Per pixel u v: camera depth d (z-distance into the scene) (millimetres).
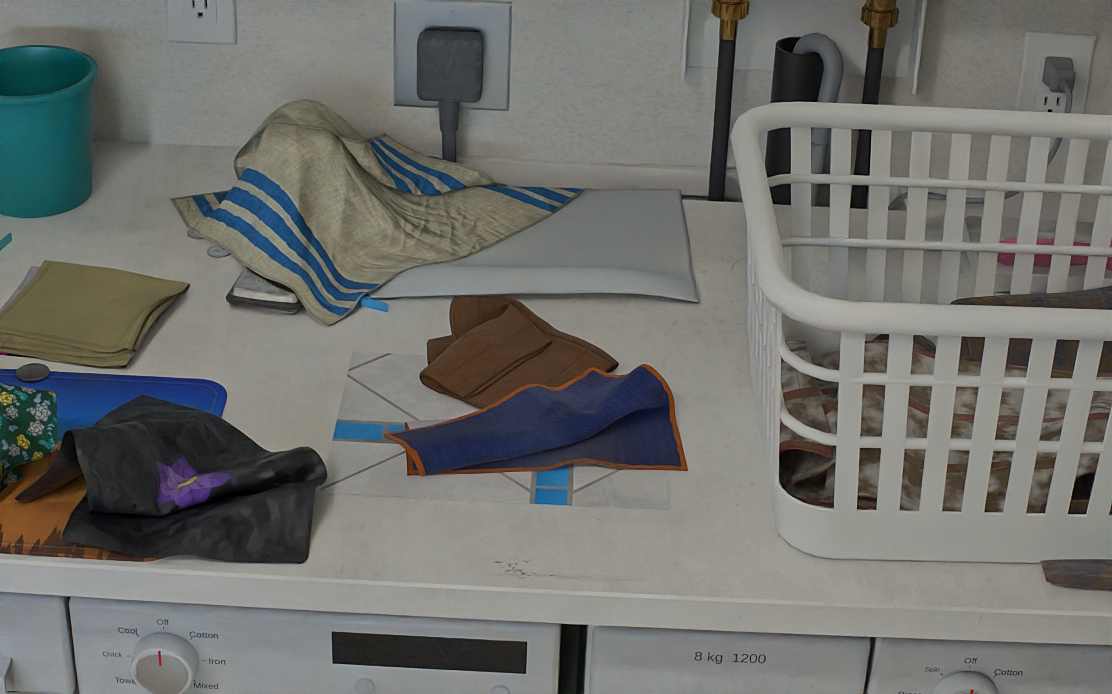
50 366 1711
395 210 1959
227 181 2032
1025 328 1378
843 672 1582
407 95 2069
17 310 1775
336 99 2077
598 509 1561
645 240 1949
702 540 1531
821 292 1877
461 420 1633
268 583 1474
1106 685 1583
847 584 1489
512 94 2069
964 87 2050
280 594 1478
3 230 1924
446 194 2016
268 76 2067
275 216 1861
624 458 1616
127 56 2059
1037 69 2032
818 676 1585
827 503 1566
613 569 1495
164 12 2035
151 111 2089
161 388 1681
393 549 1506
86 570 1473
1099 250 1723
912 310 1377
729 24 1974
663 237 1956
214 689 1609
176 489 1526
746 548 1524
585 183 2105
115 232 1928
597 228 1969
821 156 2015
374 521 1536
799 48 1987
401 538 1518
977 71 2041
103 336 1740
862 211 2027
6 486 1546
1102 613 1468
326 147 1914
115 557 1476
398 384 1705
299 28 2040
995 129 1676
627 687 1595
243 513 1503
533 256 1912
